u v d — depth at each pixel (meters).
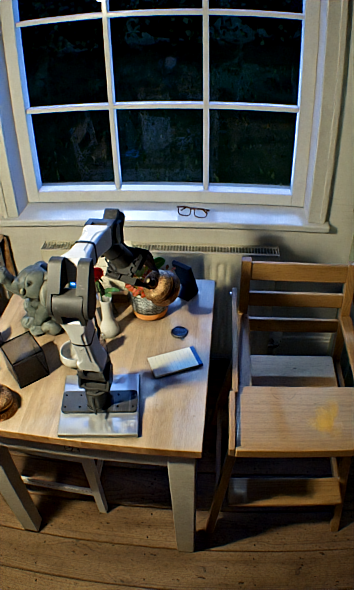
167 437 1.187
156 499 1.821
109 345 1.449
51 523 1.726
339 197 1.830
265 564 1.579
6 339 1.474
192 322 1.522
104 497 1.727
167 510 1.781
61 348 1.364
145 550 1.644
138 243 1.985
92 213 1.984
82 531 1.704
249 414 1.220
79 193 2.044
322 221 1.874
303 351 2.334
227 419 2.130
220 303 2.064
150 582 1.538
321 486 1.501
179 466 1.232
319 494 1.477
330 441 1.139
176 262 1.557
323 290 2.121
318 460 1.932
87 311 0.963
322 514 1.728
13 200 1.938
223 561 1.599
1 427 1.207
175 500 1.361
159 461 1.239
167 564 1.596
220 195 1.999
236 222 1.898
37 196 2.066
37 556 1.607
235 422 1.186
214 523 1.660
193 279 1.575
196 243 1.967
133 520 1.747
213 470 1.924
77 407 1.233
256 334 2.158
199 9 1.535
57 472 1.918
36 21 1.586
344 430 1.162
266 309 2.064
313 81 1.652
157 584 1.532
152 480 1.892
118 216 1.249
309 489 1.496
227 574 1.556
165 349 1.432
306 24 1.515
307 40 1.554
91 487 1.637
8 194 1.921
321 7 1.446
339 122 1.637
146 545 1.662
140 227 2.000
